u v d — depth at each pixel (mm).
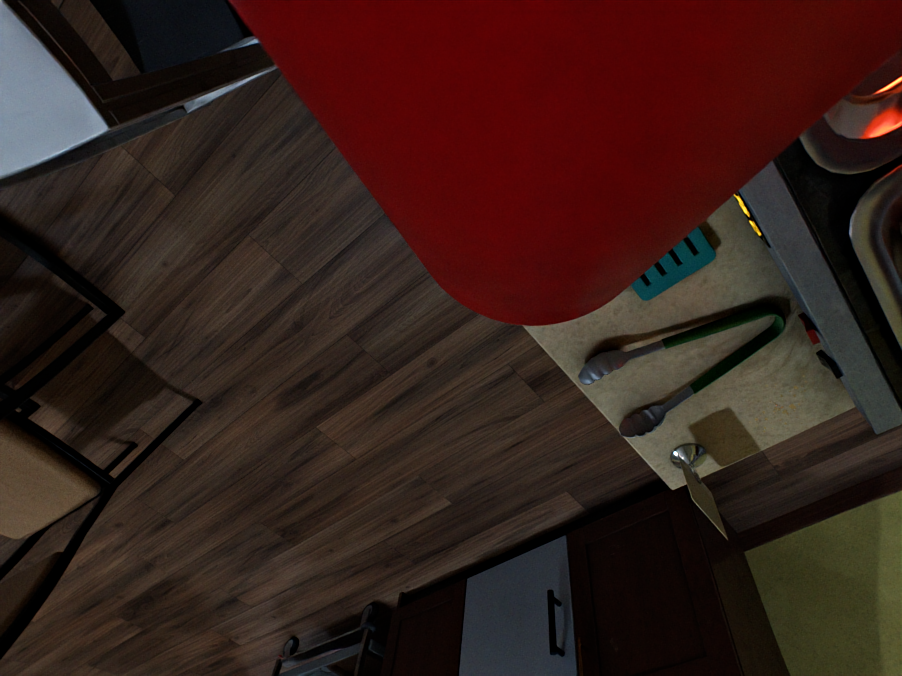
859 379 483
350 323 1612
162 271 1553
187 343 1693
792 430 595
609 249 52
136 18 968
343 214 1421
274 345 1676
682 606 1497
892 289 410
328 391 1768
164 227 1474
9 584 1339
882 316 446
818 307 446
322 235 1458
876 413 503
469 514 2070
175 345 1701
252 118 1298
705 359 550
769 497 1915
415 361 1677
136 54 1001
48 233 1506
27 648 2881
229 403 1825
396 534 2166
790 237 414
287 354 1693
